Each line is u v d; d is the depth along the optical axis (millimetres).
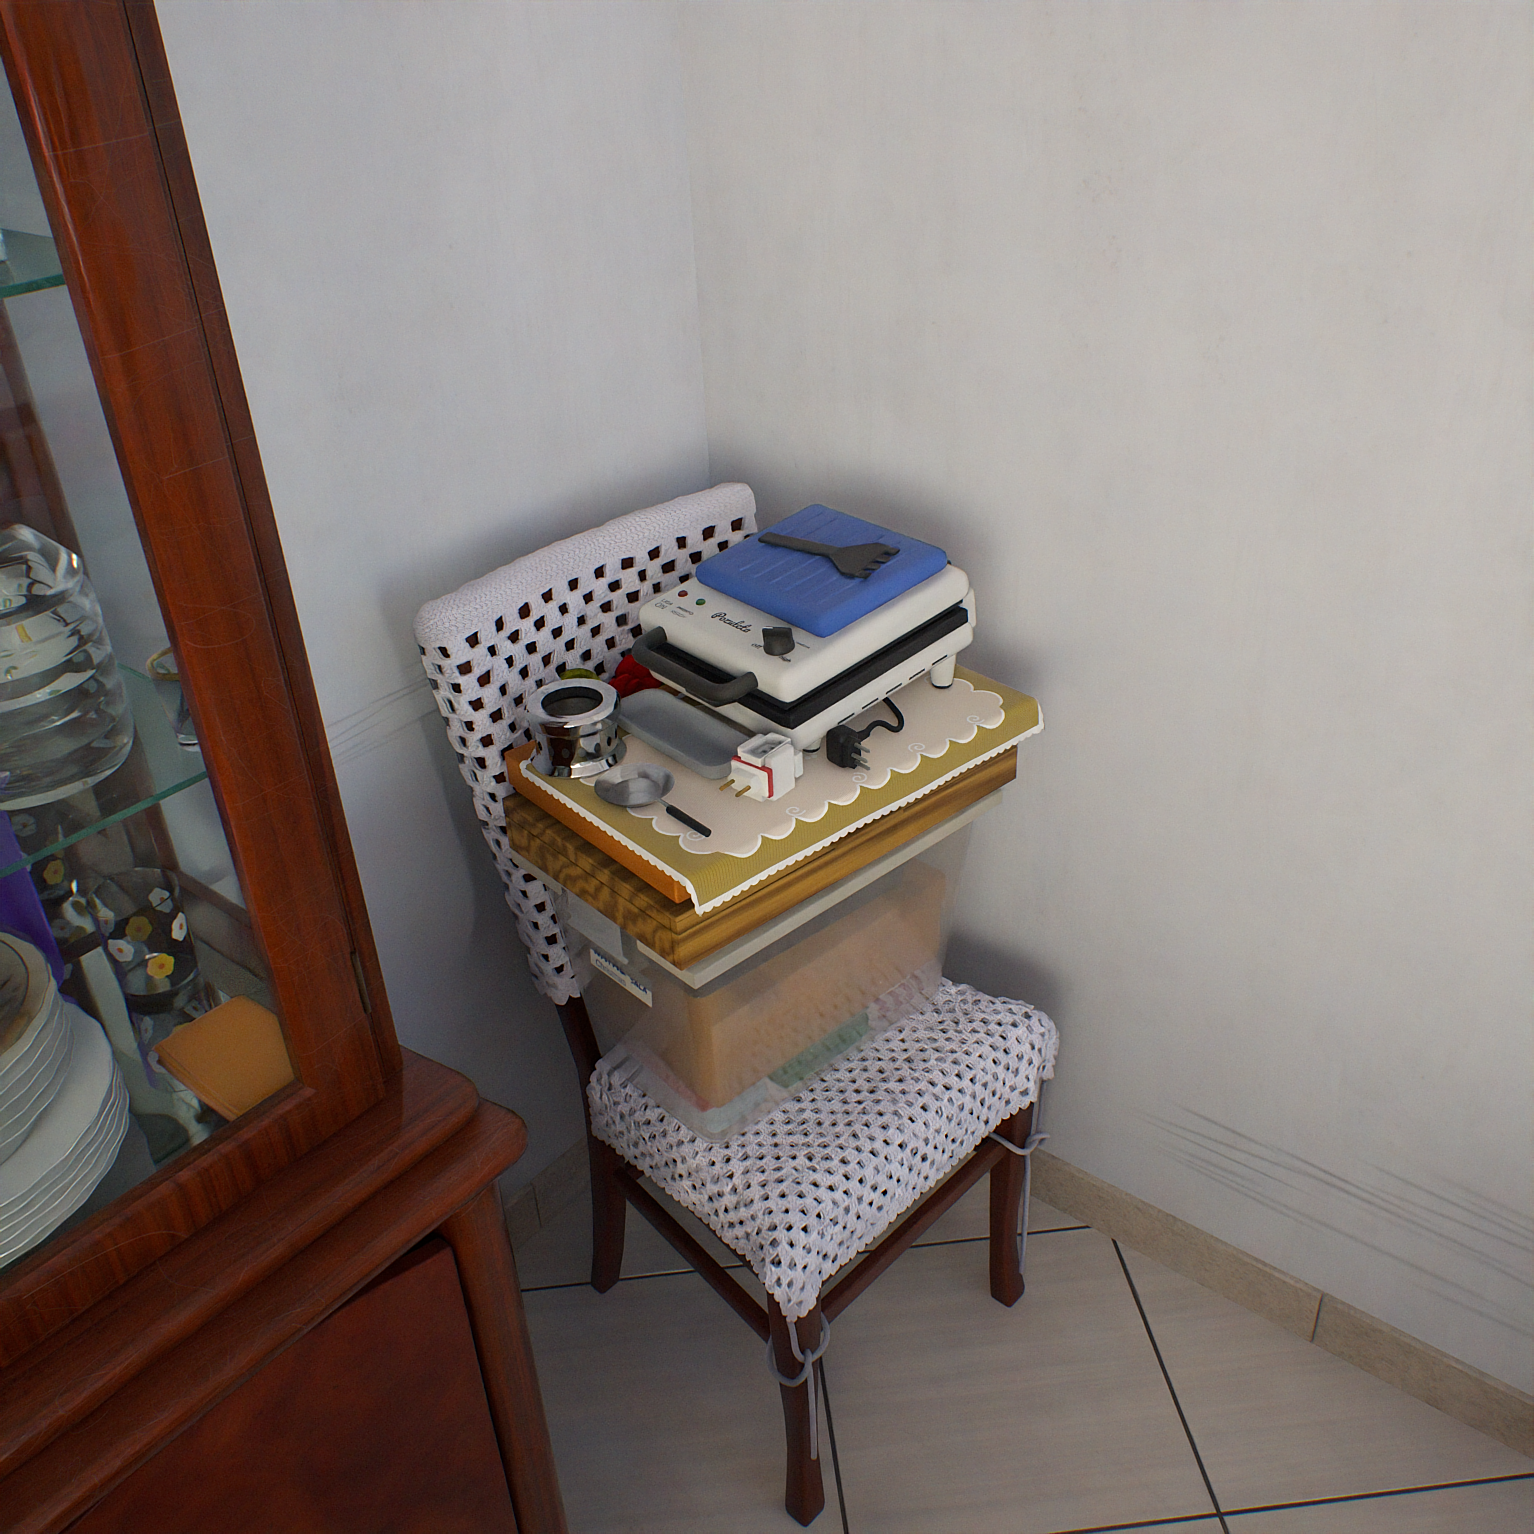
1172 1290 1901
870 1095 1558
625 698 1477
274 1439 1027
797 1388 1536
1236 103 1260
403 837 1636
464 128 1423
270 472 1369
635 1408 1792
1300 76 1218
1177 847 1640
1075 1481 1682
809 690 1351
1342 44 1188
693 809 1334
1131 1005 1787
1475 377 1231
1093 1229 1993
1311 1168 1715
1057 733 1680
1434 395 1258
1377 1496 1650
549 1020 1935
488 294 1504
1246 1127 1753
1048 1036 1666
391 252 1400
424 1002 1740
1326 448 1338
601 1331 1891
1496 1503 1635
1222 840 1597
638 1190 1741
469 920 1759
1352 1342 1779
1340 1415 1737
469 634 1409
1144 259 1372
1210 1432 1726
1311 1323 1809
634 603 1586
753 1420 1770
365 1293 1060
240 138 1251
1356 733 1441
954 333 1539
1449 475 1279
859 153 1519
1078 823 1717
